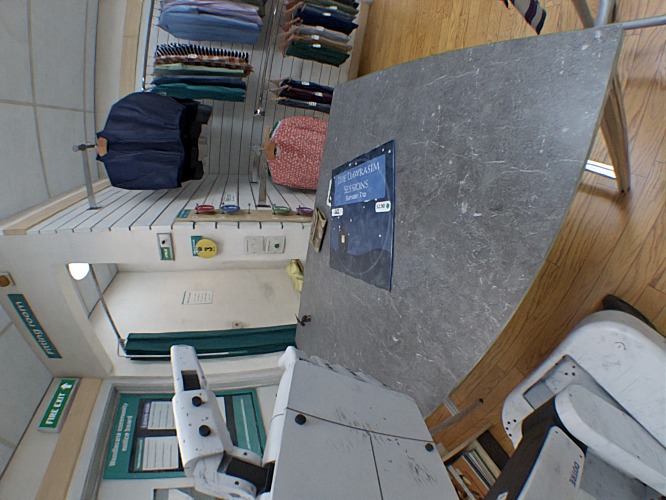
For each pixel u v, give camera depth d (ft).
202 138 4.512
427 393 1.143
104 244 2.515
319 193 2.723
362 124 1.756
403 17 4.161
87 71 3.528
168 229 2.830
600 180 1.577
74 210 2.761
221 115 5.991
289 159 4.975
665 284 1.015
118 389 3.587
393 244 1.481
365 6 5.368
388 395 0.374
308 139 4.905
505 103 0.681
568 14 1.334
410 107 1.220
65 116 3.262
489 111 0.759
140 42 3.968
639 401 0.704
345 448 0.230
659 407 0.588
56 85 2.703
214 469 0.165
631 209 1.301
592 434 0.704
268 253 3.532
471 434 3.097
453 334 1.018
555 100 0.497
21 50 1.656
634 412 0.714
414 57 4.163
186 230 2.938
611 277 1.523
